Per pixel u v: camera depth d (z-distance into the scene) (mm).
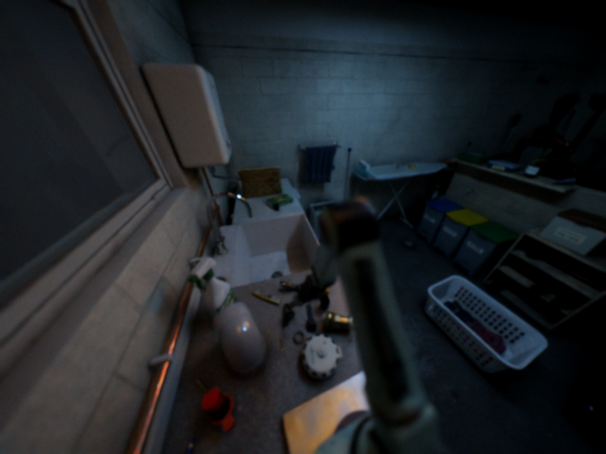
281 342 543
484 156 1834
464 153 1952
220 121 804
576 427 1013
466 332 1246
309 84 1632
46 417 248
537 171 1478
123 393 362
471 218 1919
